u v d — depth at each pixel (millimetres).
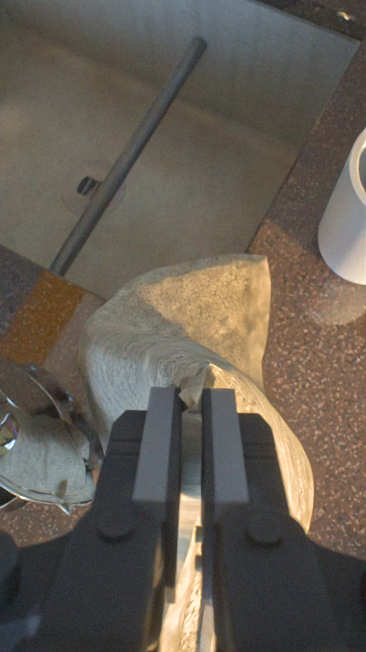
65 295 393
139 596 64
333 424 358
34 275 398
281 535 70
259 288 373
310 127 586
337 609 68
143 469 87
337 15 436
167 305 367
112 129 671
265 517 73
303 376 367
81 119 678
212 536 82
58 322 388
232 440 94
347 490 347
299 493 203
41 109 686
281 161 642
